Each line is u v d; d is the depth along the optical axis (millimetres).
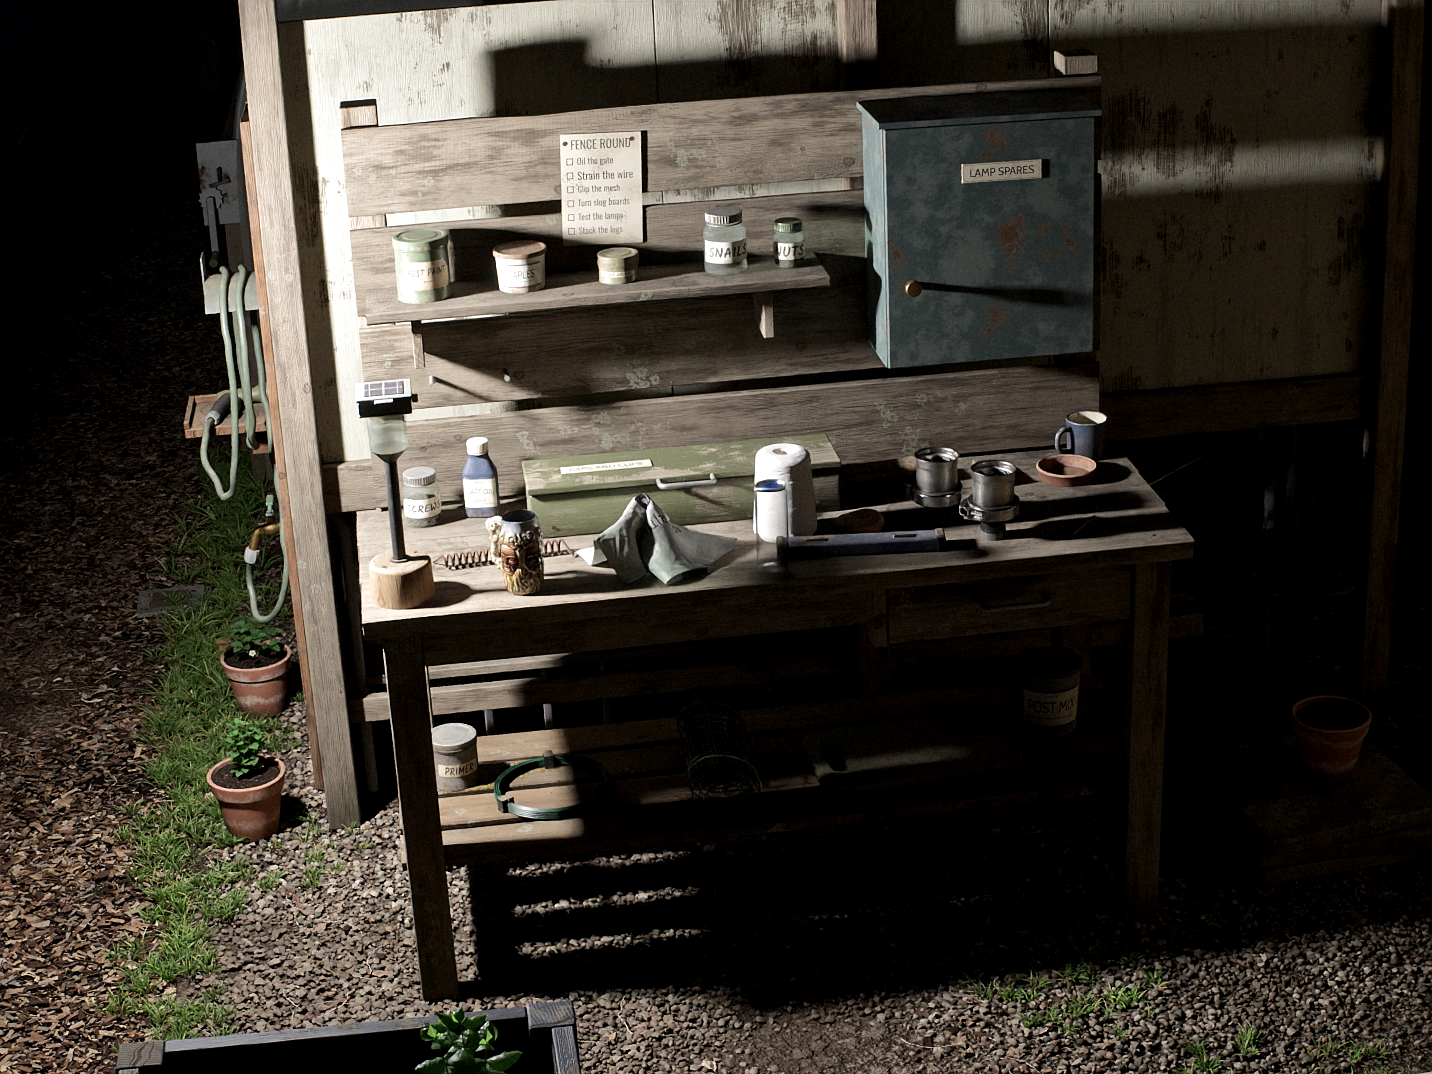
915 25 4671
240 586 6282
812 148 4417
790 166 4424
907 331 4371
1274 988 4317
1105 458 4658
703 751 4684
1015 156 4279
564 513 4385
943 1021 4280
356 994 4456
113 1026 4377
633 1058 4229
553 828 4425
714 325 4515
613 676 5063
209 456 7230
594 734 4777
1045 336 4414
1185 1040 4197
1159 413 5027
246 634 5587
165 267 9370
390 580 4102
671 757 4666
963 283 4353
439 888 4336
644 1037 4290
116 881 4886
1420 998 4268
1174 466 6833
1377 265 4968
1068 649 4720
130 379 8067
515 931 4643
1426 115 5825
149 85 12179
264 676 5496
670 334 4510
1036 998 4336
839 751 4616
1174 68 4779
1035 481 4565
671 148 4379
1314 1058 4108
